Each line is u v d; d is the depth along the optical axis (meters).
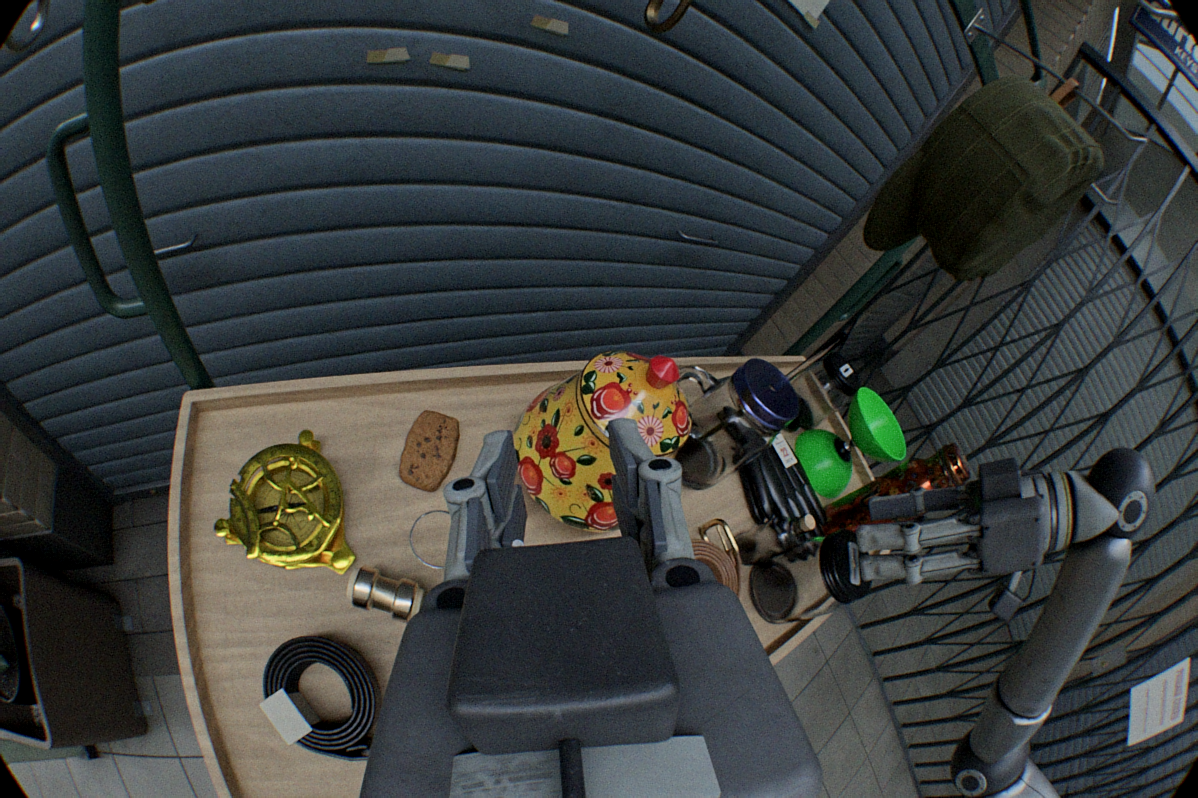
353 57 0.276
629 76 0.459
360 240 0.506
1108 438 1.230
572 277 0.815
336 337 0.641
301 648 0.179
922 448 2.677
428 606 0.080
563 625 0.051
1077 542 0.132
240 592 0.194
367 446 0.311
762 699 0.052
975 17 0.120
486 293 0.747
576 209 0.656
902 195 0.241
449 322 0.767
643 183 0.660
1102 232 1.018
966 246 0.199
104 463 0.431
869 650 1.303
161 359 0.412
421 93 0.363
